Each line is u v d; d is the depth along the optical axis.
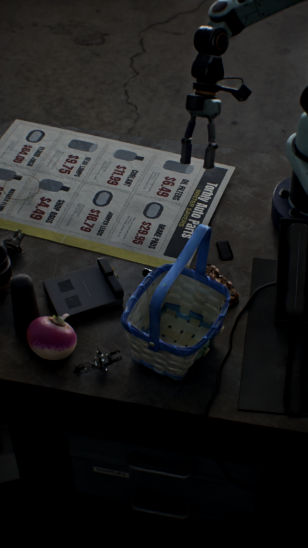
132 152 2.227
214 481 2.024
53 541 2.569
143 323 1.832
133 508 2.101
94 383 1.795
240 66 4.165
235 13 1.668
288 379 1.778
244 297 1.932
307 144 1.903
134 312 1.782
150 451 1.996
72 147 2.239
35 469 2.247
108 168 2.186
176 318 1.890
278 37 4.318
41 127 2.295
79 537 2.577
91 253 2.018
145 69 4.156
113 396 1.775
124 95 4.032
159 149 2.238
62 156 2.216
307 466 1.796
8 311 1.915
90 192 2.132
